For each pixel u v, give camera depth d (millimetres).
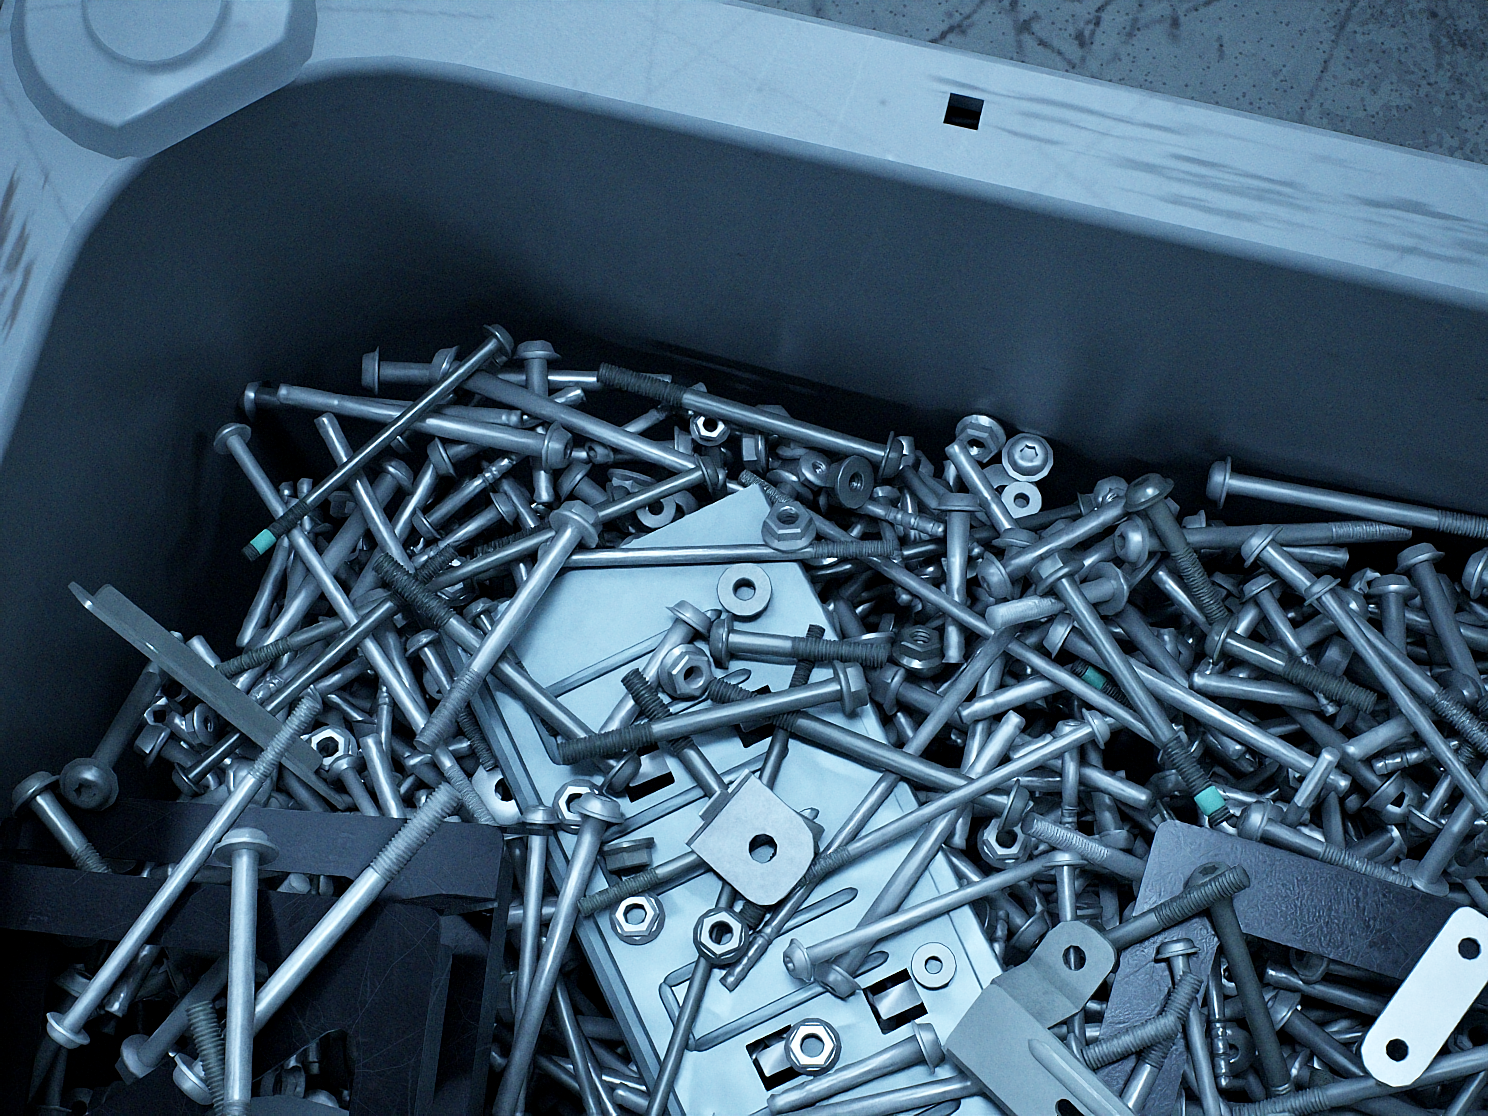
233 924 727
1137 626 885
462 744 909
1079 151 778
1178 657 894
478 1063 766
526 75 785
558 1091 935
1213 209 773
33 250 769
